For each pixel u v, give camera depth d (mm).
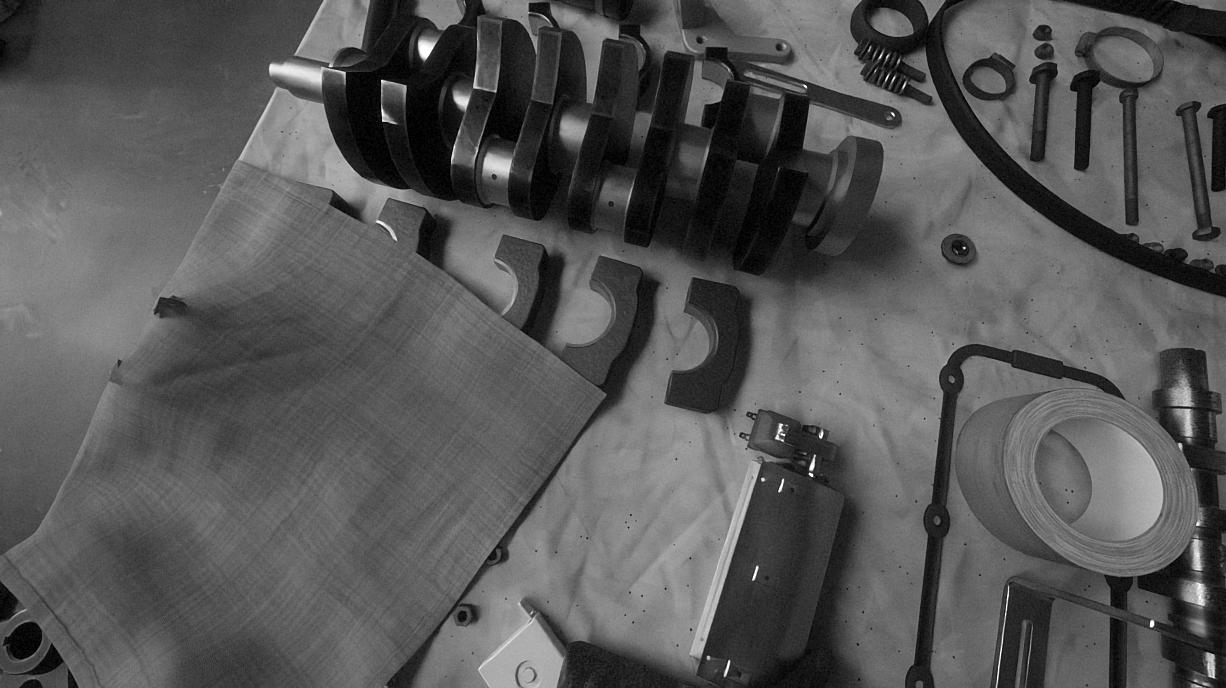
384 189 416
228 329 329
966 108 401
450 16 467
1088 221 371
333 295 363
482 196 341
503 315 360
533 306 363
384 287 366
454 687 314
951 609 320
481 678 315
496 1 470
